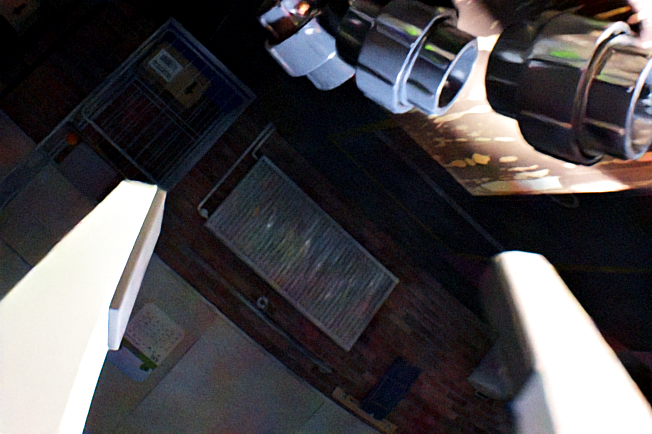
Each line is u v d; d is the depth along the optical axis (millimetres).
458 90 582
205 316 4131
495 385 4038
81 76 4174
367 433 4204
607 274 2647
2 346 80
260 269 4086
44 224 3980
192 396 3943
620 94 394
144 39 4371
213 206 4208
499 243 3208
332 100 3316
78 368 82
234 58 3915
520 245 3049
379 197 3995
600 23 421
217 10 3489
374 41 540
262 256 4119
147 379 3890
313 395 4186
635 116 447
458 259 3851
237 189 4193
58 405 73
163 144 4116
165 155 4203
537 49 429
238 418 3984
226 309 4049
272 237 4169
